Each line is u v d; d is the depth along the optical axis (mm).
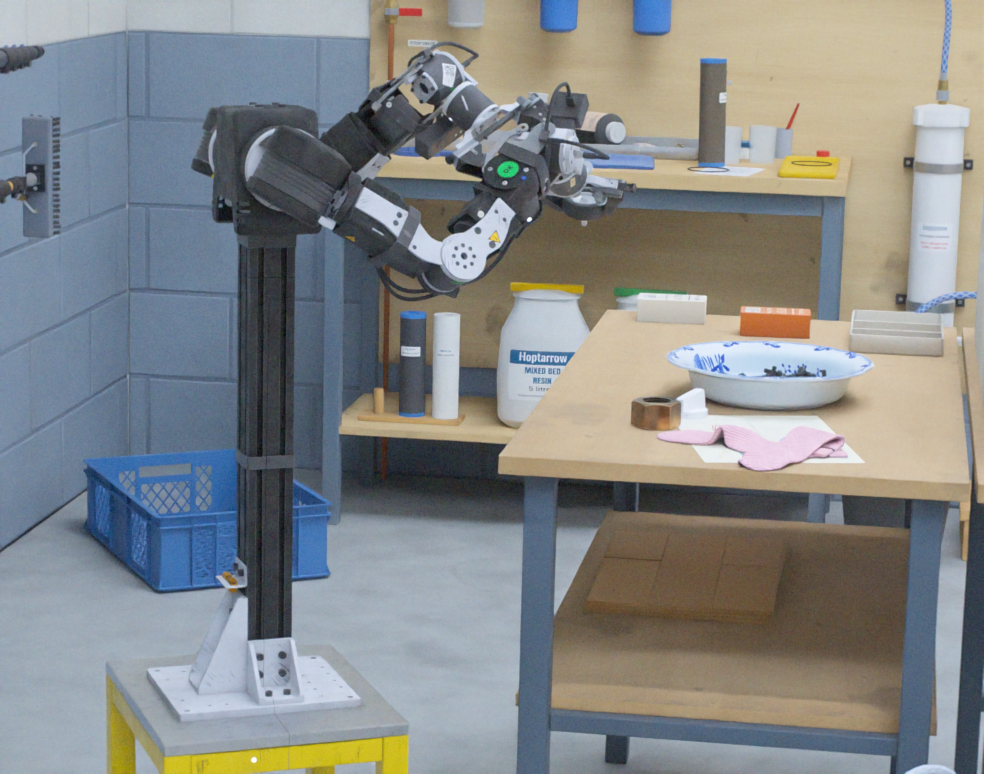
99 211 6485
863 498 5849
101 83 6446
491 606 5551
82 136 6320
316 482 6644
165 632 5300
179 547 5581
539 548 3381
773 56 6372
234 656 3358
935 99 6255
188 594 5583
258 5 6567
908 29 6309
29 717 4748
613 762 4580
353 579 5736
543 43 6454
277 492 3335
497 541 6098
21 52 5443
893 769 4502
